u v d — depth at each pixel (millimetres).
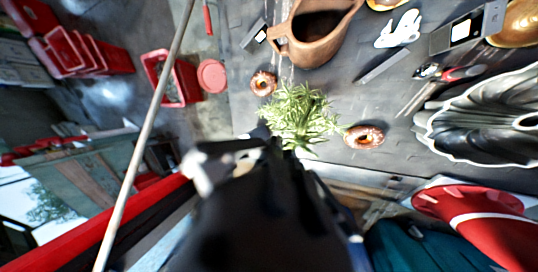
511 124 218
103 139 1912
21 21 1610
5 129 3246
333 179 510
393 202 459
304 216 56
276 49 288
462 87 236
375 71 276
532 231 240
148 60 1162
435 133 321
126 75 1807
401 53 250
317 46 214
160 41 1321
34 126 3591
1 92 3135
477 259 366
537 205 318
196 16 1068
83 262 252
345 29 214
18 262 243
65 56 1490
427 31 259
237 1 358
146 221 337
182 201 404
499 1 172
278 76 409
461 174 347
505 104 241
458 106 281
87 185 1581
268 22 353
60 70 1749
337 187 521
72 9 1599
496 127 237
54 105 3823
